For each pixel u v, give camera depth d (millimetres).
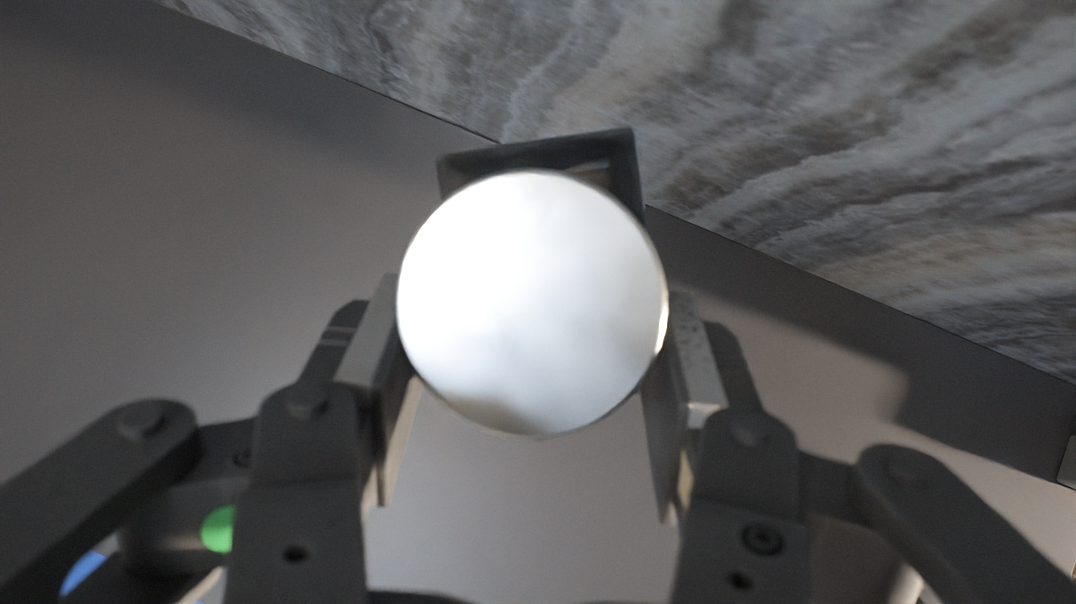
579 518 461
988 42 212
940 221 333
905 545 87
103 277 483
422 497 463
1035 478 463
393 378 114
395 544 459
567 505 462
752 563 73
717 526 77
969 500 90
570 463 466
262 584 67
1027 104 231
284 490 78
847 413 469
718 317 478
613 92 349
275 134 496
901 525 87
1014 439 467
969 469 464
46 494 82
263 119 497
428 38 378
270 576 68
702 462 93
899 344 475
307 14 416
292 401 97
